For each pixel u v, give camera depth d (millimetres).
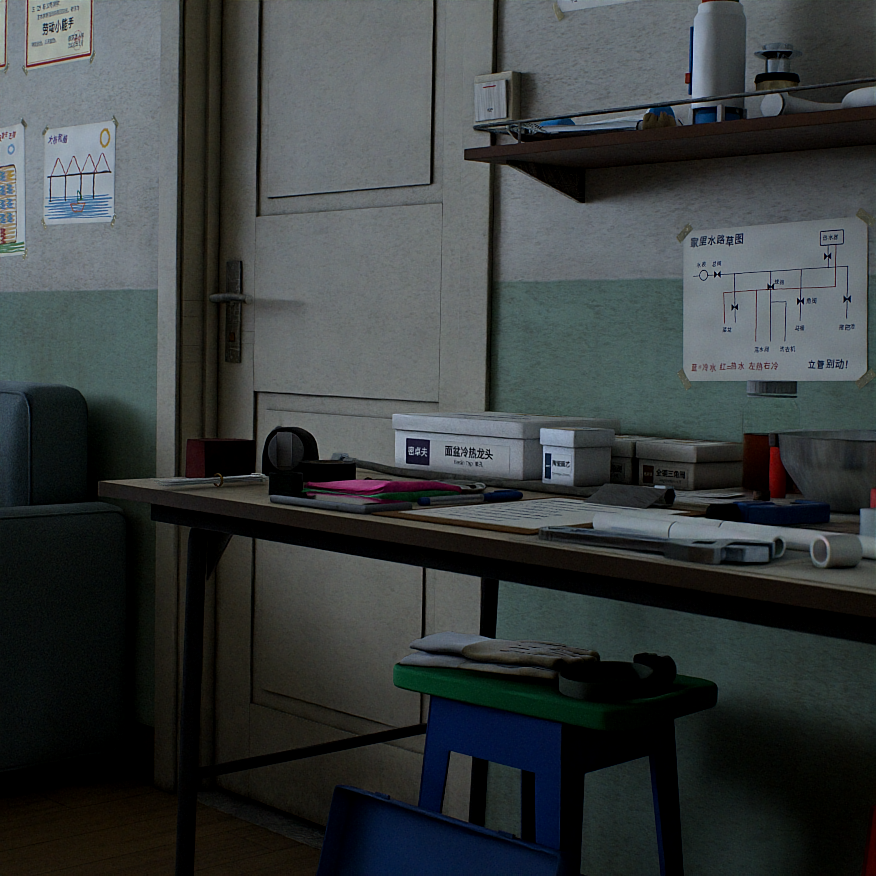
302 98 3022
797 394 2133
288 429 2154
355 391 2928
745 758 2212
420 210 2785
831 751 2109
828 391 2098
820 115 1863
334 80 2951
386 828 2107
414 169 2797
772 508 1648
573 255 2421
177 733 3248
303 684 3069
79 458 3346
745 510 1656
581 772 2039
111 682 3281
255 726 3183
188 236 3189
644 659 2090
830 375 2094
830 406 2096
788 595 1281
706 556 1363
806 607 1322
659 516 1575
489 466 2222
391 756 2882
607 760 2076
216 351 3236
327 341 2983
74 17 3466
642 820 2351
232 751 3243
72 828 3012
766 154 2159
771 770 2180
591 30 2382
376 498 1798
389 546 1705
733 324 2206
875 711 2059
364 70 2888
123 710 3315
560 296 2443
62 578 3189
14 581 3115
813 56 2100
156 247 3255
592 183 2389
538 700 2033
